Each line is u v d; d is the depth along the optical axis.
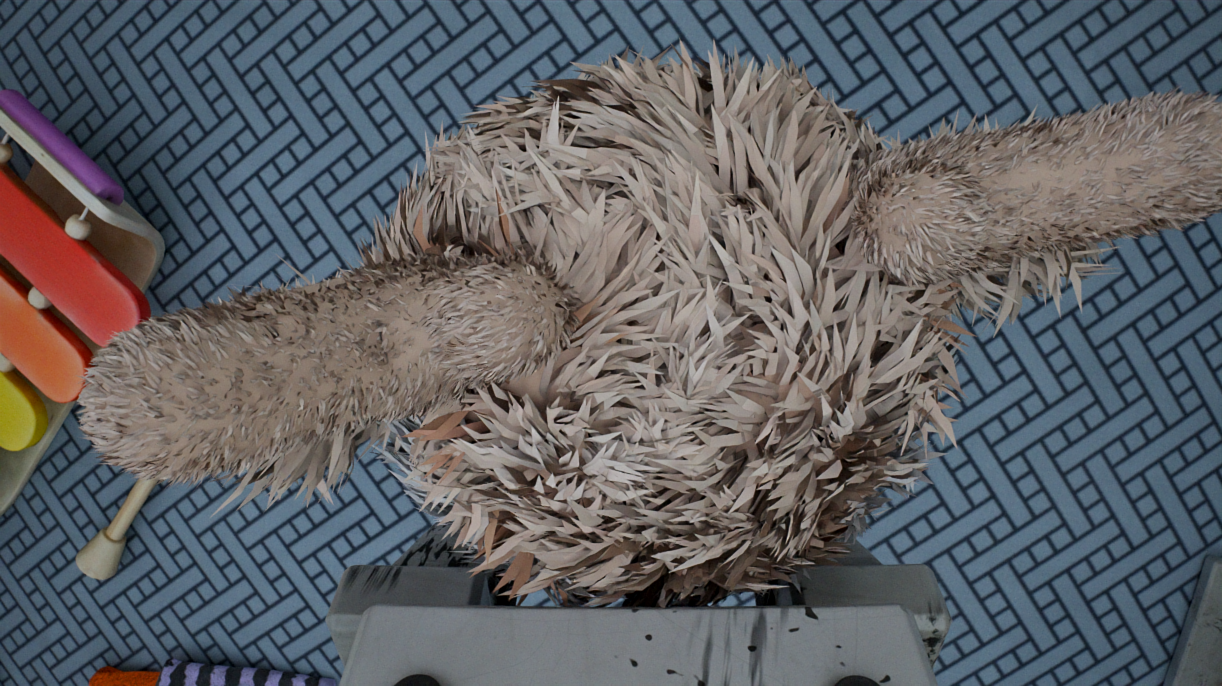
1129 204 0.067
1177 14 0.334
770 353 0.074
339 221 0.392
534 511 0.085
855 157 0.097
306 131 0.388
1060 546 0.369
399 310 0.067
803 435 0.078
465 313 0.065
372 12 0.378
